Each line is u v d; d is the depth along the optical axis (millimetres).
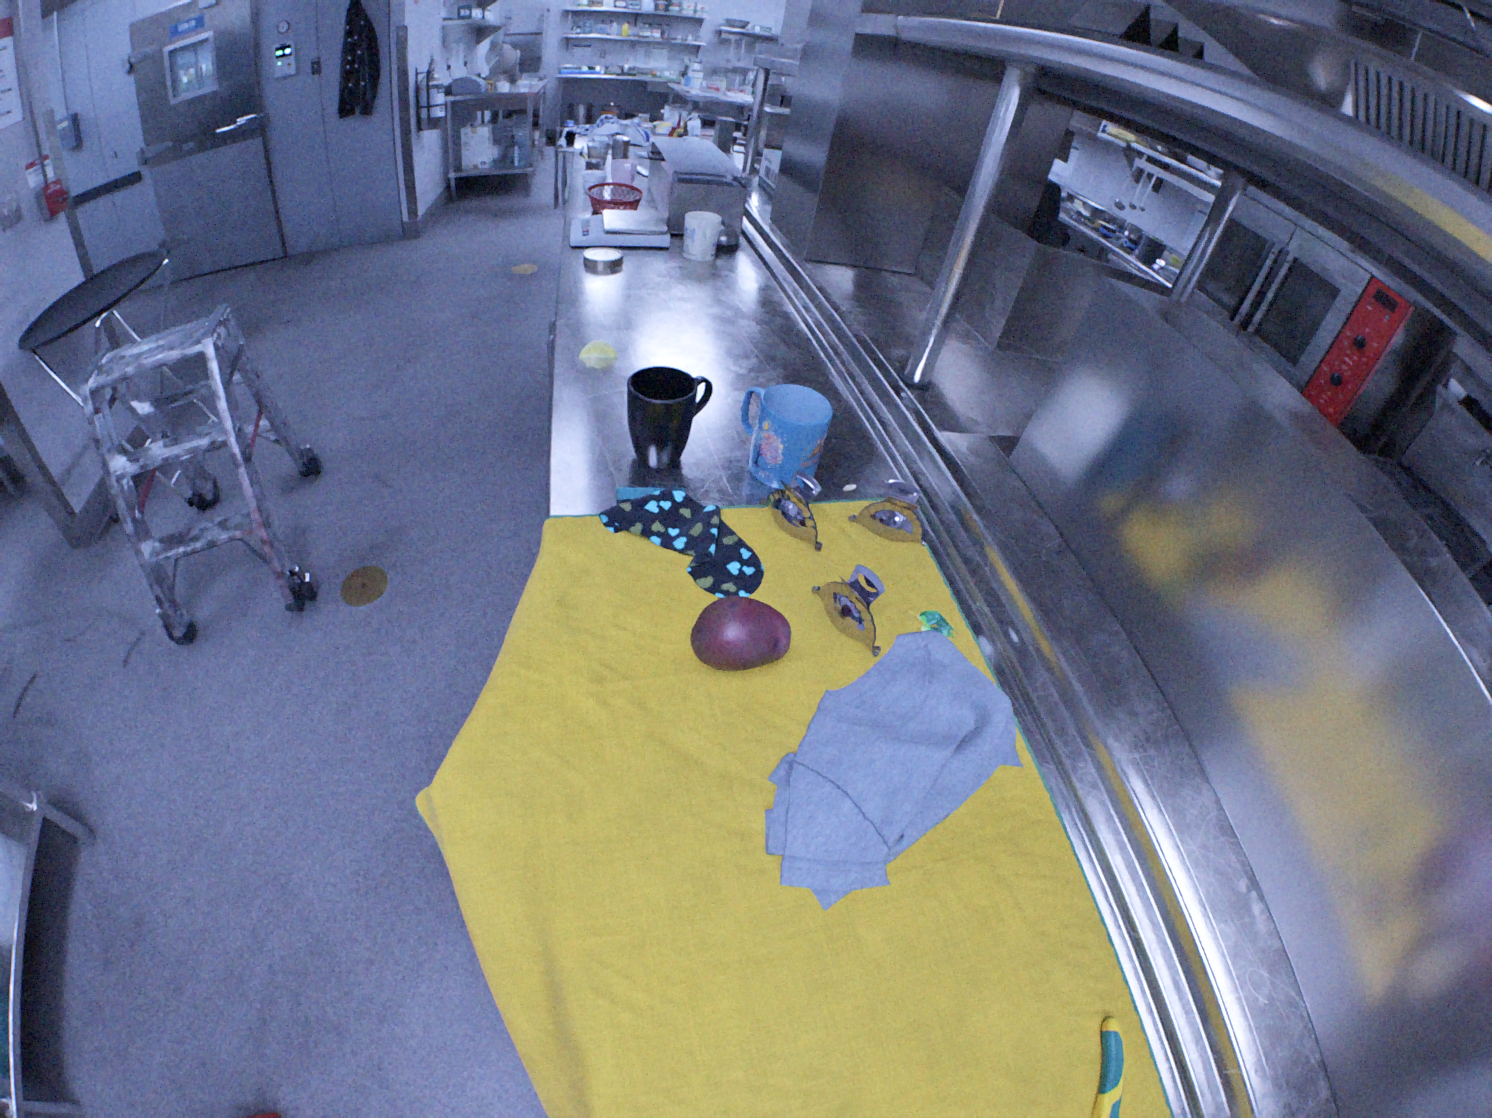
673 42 5458
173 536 1127
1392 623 286
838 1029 338
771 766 475
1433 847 223
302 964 837
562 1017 333
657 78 5461
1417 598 264
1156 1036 333
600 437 728
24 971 480
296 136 2487
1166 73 302
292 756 1131
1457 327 371
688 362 886
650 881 395
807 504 632
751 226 1393
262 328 2374
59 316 940
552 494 646
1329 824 326
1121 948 390
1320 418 451
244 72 1981
